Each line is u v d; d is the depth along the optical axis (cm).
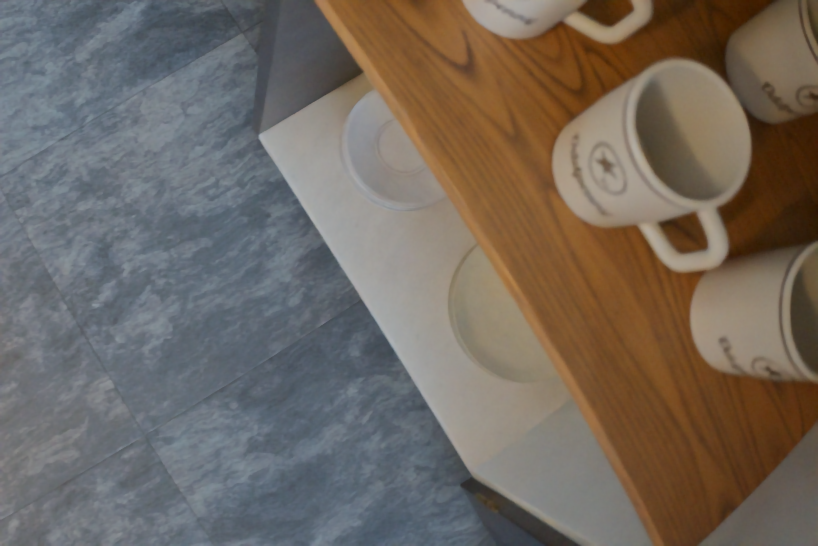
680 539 37.9
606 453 40.0
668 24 42.5
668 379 39.3
